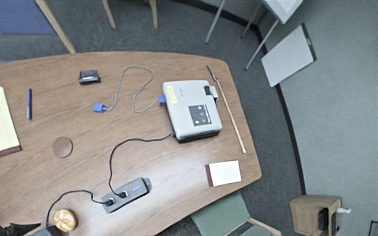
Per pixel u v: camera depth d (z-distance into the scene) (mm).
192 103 369
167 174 490
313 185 1973
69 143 166
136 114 306
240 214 1071
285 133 1706
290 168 1943
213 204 912
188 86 324
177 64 293
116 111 246
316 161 1691
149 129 370
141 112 316
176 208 557
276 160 1736
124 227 417
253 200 1677
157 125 385
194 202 605
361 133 980
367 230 1514
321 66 749
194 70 353
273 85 1263
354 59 495
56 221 183
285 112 1551
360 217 1536
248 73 1050
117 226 394
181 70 320
